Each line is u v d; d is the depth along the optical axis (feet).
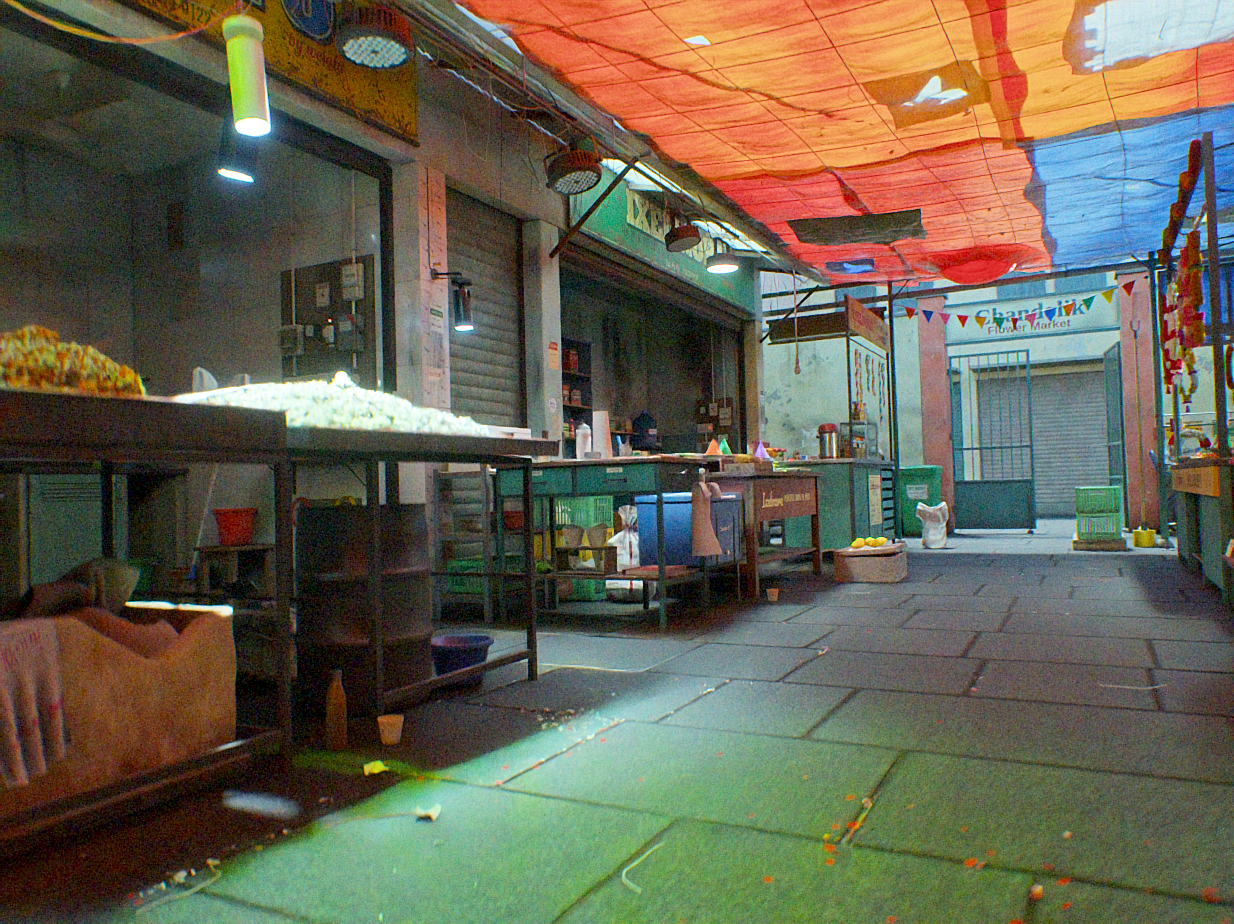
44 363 6.126
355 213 16.344
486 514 15.014
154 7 11.163
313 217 16.840
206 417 6.526
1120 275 33.637
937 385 36.647
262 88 8.766
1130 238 24.856
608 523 18.031
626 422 30.857
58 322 17.889
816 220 22.826
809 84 14.898
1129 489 33.415
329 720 7.619
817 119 16.405
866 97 15.328
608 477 14.003
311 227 16.859
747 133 17.059
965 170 19.132
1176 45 13.448
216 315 18.072
